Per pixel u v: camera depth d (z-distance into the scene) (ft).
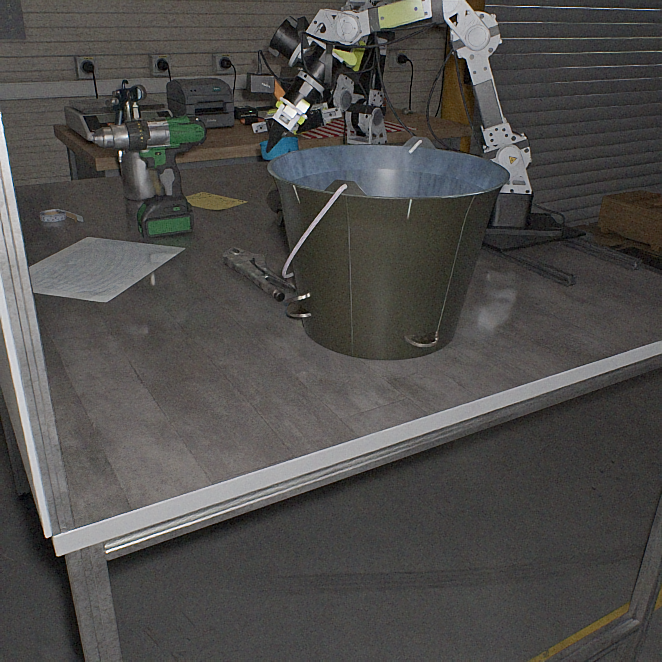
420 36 11.058
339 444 2.495
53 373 2.910
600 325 3.460
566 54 12.561
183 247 4.400
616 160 14.347
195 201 5.380
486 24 4.095
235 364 3.015
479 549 6.211
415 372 2.983
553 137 13.200
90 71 8.558
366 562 6.041
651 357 3.396
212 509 2.382
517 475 7.197
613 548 6.254
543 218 4.737
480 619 5.504
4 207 1.643
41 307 3.518
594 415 8.279
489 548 6.225
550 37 12.225
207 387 2.833
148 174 5.293
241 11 9.480
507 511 6.684
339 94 5.289
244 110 9.267
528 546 6.257
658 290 3.903
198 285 3.828
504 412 2.991
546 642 5.316
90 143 7.582
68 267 4.033
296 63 4.895
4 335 1.745
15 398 1.891
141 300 3.624
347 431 2.566
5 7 8.026
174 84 8.461
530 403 3.063
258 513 6.587
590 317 3.546
